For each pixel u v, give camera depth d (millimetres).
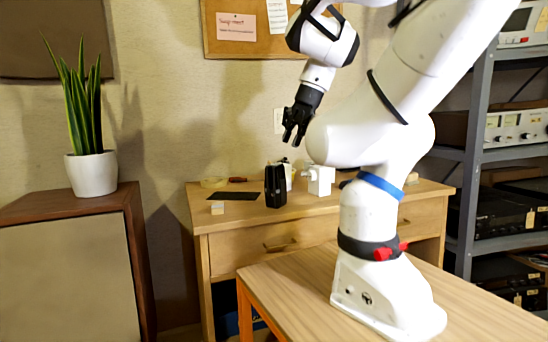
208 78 1256
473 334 545
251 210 914
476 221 1249
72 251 872
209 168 1326
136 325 967
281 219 879
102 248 894
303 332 557
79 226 865
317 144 544
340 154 539
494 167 1836
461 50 379
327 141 531
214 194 1086
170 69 1208
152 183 1267
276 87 1349
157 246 1322
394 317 542
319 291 673
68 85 924
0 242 819
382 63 458
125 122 1195
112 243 900
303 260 803
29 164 1128
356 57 1437
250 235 874
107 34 1089
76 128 955
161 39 1179
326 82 838
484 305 615
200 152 1302
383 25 1448
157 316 1380
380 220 580
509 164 1866
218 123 1302
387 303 548
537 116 1243
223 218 861
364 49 1442
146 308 1028
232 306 1136
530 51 1116
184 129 1265
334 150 534
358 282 595
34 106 1100
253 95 1325
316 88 846
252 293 686
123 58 1153
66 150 1153
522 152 1206
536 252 1814
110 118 1177
